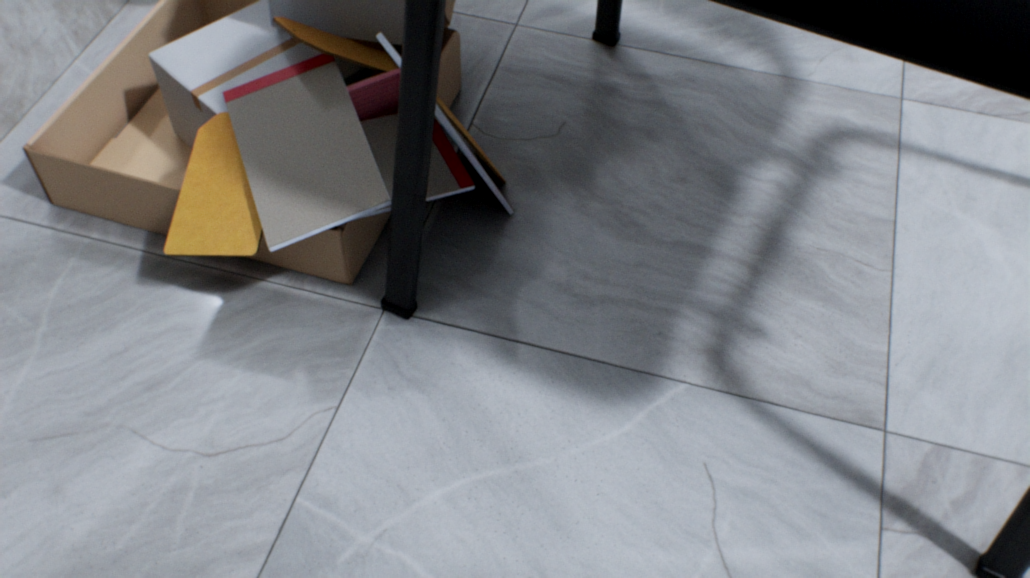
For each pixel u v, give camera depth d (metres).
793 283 0.930
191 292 0.898
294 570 0.736
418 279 0.917
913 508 0.786
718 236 0.965
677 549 0.756
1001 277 0.943
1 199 0.962
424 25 0.680
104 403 0.821
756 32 1.175
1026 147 1.061
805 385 0.857
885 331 0.897
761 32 1.175
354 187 0.822
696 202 0.993
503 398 0.837
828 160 1.038
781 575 0.746
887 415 0.840
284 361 0.854
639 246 0.953
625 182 1.008
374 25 0.963
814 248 0.959
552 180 1.007
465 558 0.746
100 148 1.004
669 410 0.836
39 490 0.770
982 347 0.889
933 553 0.762
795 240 0.965
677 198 0.996
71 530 0.750
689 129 1.063
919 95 1.110
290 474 0.785
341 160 0.839
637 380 0.854
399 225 0.815
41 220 0.947
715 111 1.082
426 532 0.758
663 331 0.889
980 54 0.467
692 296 0.916
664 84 1.109
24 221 0.946
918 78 1.129
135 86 1.035
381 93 0.921
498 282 0.918
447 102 1.056
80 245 0.929
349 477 0.785
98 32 1.131
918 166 1.037
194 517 0.760
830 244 0.963
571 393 0.843
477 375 0.851
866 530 0.772
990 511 0.787
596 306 0.904
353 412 0.824
